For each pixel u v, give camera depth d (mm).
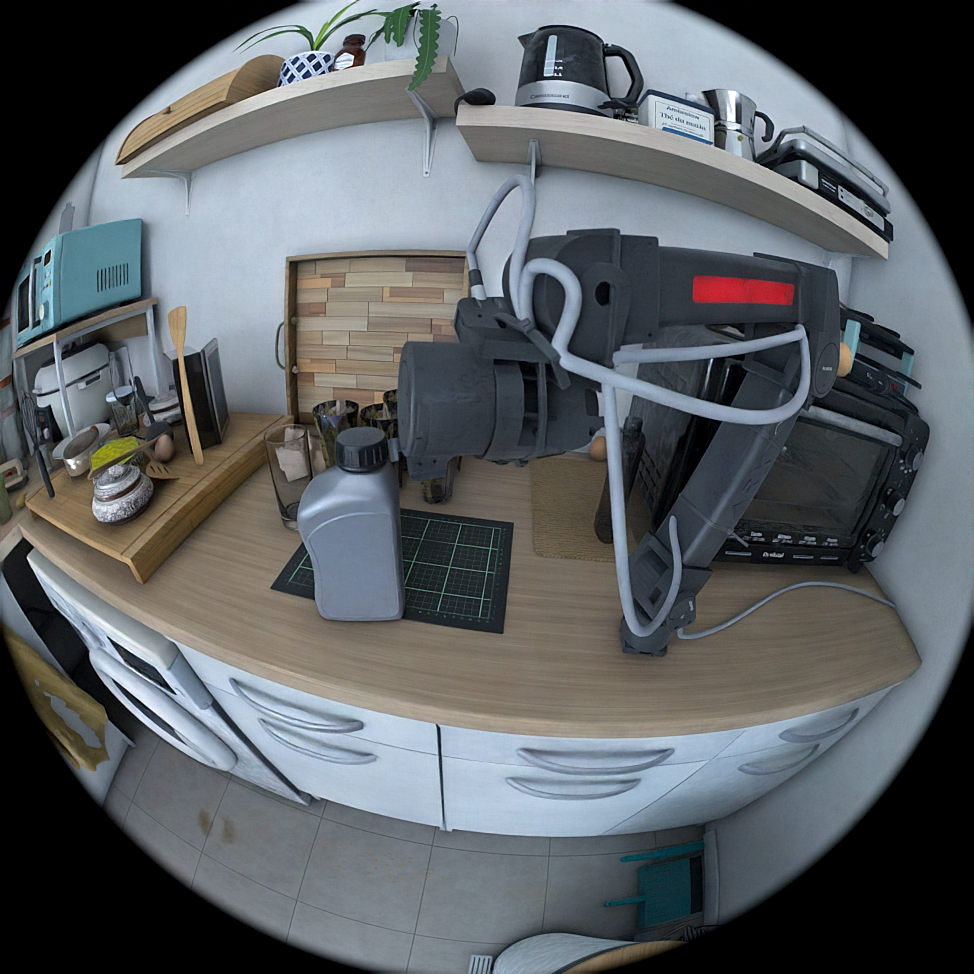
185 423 605
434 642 422
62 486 482
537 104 408
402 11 286
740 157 376
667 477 531
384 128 583
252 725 524
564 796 439
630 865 698
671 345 553
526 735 370
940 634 277
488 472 771
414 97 457
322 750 514
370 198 664
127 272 646
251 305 792
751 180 391
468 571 526
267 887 515
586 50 349
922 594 359
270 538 544
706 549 337
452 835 812
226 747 592
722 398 418
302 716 448
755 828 552
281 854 642
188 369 575
